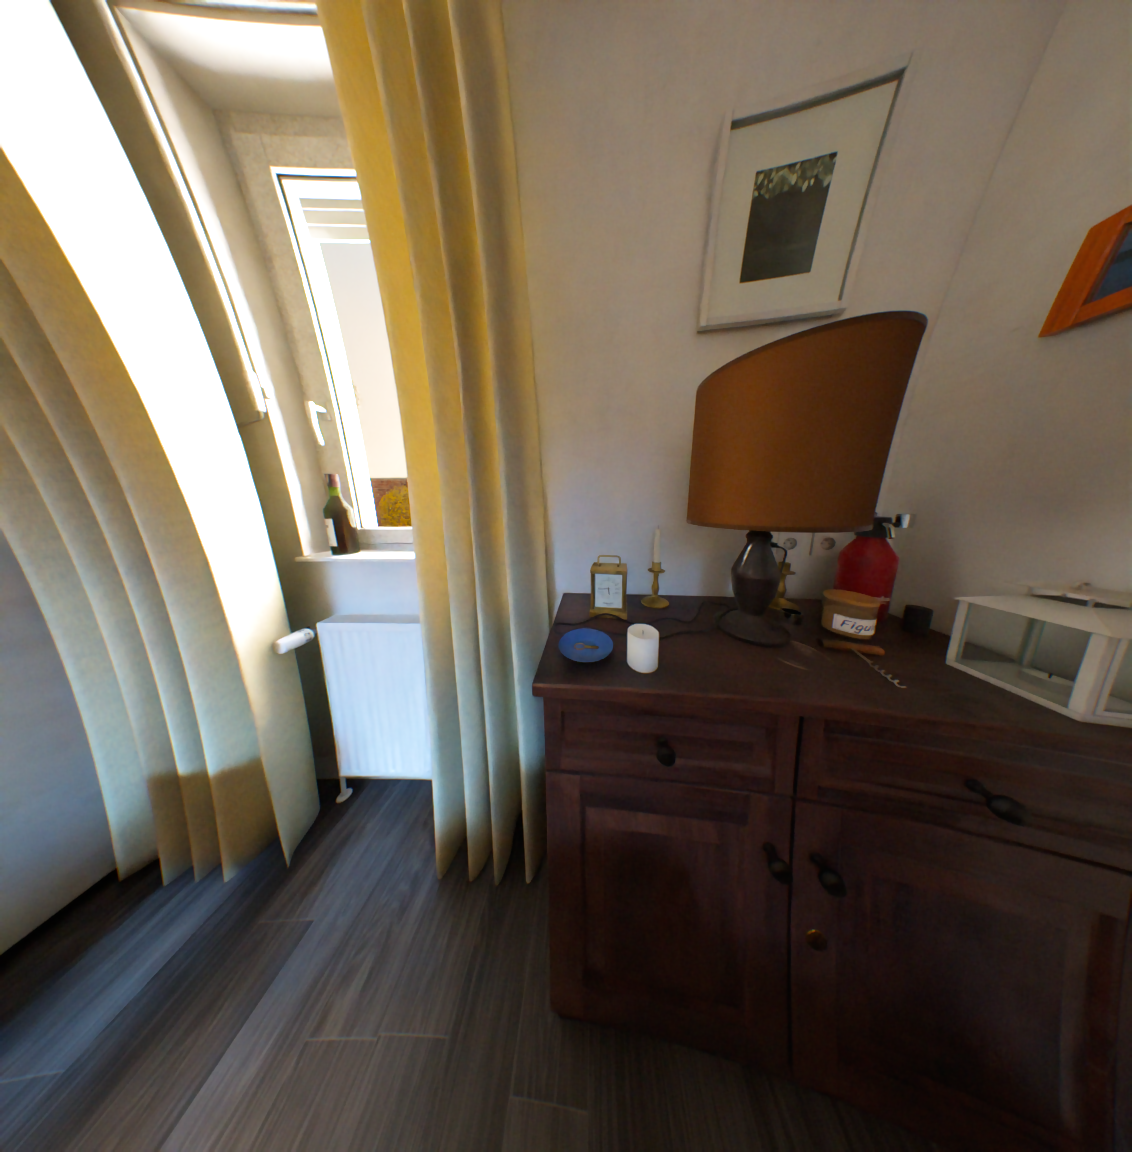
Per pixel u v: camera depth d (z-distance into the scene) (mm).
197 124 792
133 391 648
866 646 520
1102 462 486
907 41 615
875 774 432
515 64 660
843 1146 554
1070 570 506
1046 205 565
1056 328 511
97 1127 612
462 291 542
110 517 669
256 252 858
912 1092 517
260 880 841
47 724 773
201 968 728
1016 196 599
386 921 742
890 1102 525
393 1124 561
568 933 542
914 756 426
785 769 443
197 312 813
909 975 485
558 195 688
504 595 744
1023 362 558
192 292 804
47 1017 721
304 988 679
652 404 751
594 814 500
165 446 624
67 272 607
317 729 1058
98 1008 714
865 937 484
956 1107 512
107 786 823
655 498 797
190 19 709
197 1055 642
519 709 669
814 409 391
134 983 731
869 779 440
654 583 748
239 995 687
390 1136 555
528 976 660
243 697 800
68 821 814
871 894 469
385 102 481
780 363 403
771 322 682
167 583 685
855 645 524
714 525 503
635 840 496
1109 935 445
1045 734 380
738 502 462
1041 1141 505
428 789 1014
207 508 678
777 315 665
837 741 434
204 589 726
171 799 824
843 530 414
